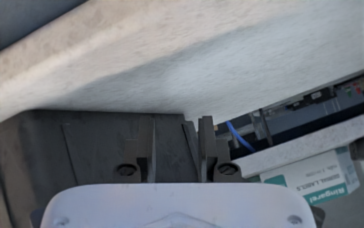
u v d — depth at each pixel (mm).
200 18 241
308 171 825
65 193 200
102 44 238
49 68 249
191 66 319
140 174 238
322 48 376
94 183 321
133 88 329
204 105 459
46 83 265
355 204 5678
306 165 827
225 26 263
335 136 651
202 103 447
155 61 287
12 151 296
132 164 241
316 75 480
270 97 524
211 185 203
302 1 258
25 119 301
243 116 6296
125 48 251
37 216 219
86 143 328
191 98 413
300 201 196
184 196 197
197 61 312
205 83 376
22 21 282
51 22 249
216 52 305
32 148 292
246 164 702
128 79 305
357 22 331
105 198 197
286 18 279
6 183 298
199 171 266
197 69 330
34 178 289
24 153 292
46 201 287
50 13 273
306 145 667
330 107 5847
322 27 318
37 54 250
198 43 278
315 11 281
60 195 199
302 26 303
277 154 684
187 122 457
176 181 406
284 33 307
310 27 311
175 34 253
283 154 680
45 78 257
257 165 695
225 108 507
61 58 245
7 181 298
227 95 445
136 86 326
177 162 418
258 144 1027
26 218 291
